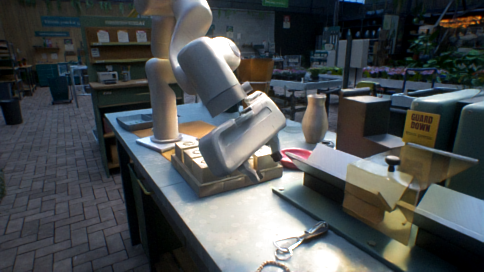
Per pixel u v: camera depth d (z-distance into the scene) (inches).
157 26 34.56
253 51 639.54
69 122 209.82
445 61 253.46
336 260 19.07
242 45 619.61
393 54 586.28
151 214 53.15
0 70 328.43
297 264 18.79
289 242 20.98
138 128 51.62
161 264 55.82
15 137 174.23
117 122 56.01
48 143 161.35
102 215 88.79
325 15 723.67
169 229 61.92
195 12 24.38
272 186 29.60
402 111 124.21
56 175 118.49
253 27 624.50
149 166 35.35
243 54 628.20
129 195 70.51
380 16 546.61
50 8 431.15
